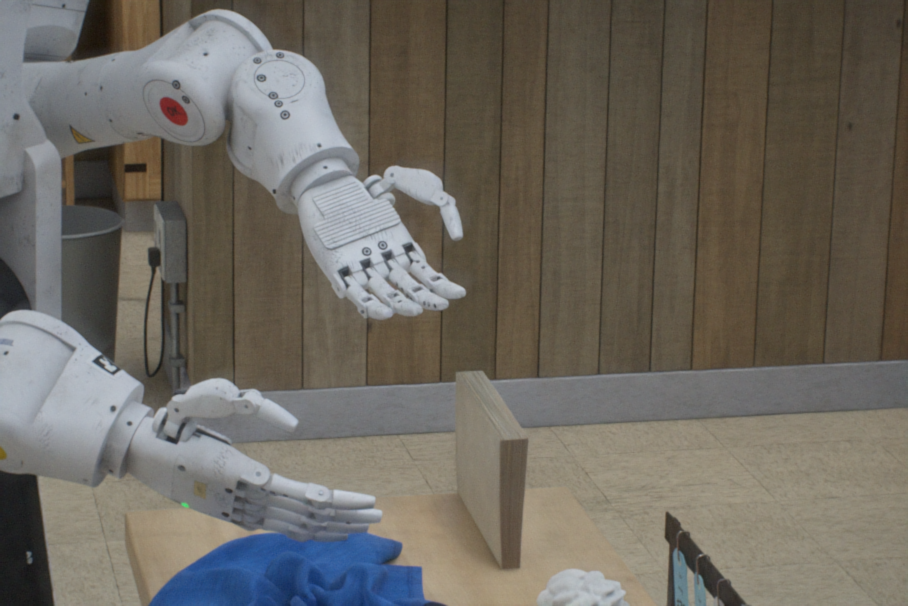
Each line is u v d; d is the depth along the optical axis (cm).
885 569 448.5
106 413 181.8
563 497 217.4
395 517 212.2
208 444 181.4
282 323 502.1
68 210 545.7
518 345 513.8
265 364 503.6
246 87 218.1
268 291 499.7
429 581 199.0
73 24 244.1
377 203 216.6
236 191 493.0
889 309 528.8
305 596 190.2
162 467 182.4
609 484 487.3
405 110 495.7
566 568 202.1
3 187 228.6
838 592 438.0
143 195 653.7
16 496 235.0
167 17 522.7
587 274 512.8
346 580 190.7
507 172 503.6
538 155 504.0
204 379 502.0
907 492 486.0
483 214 504.7
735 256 518.3
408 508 214.2
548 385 516.6
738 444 510.8
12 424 180.6
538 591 197.5
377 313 208.4
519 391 515.7
